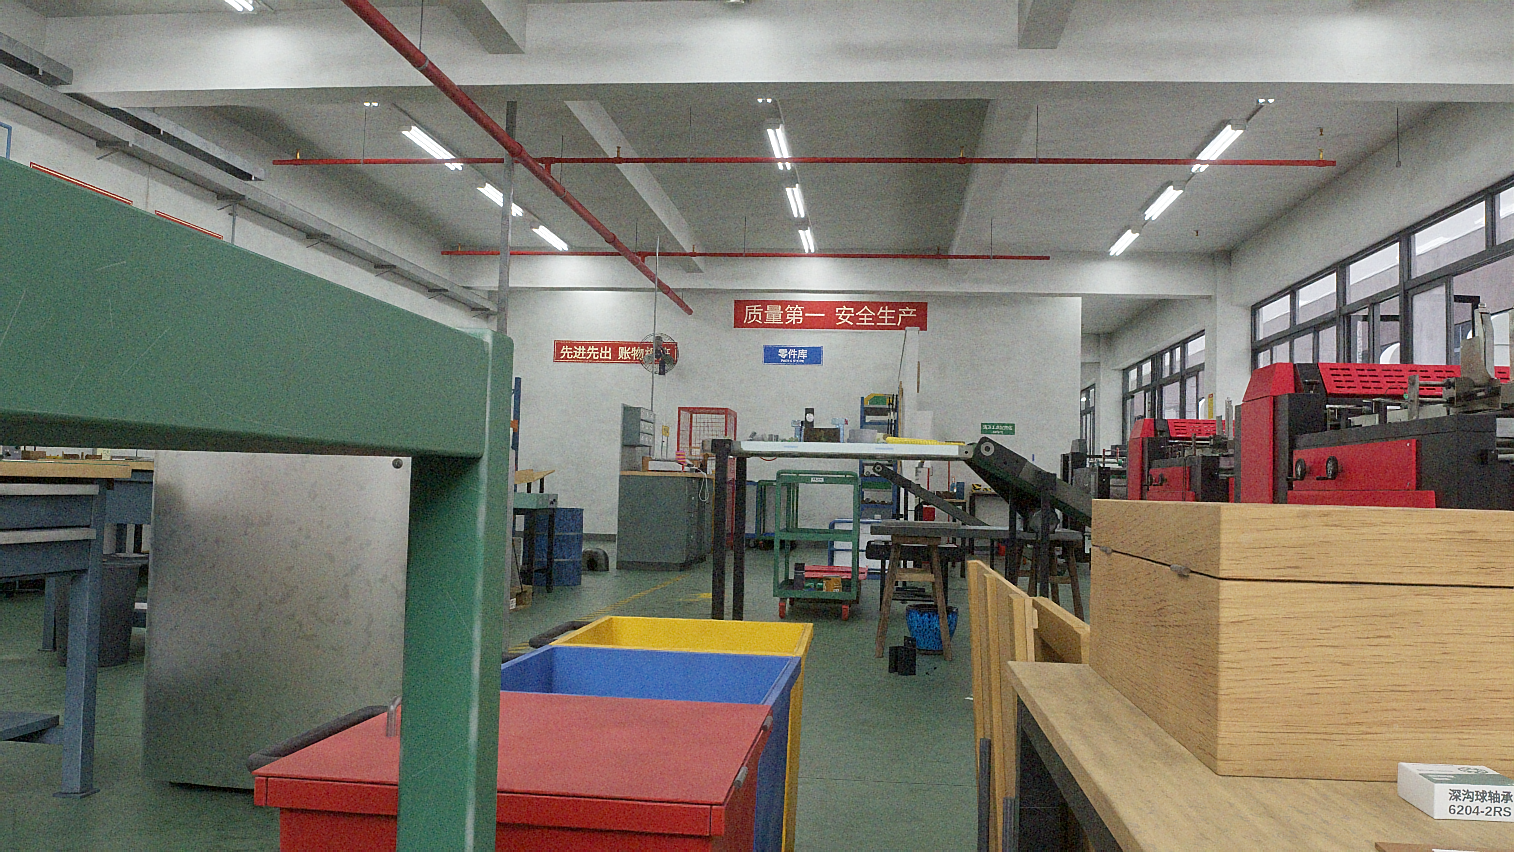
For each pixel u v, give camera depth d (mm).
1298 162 8405
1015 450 15165
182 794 2808
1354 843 585
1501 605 713
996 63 6742
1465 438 3613
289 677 2754
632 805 947
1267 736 723
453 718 428
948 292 13987
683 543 10619
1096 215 11989
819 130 9419
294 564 2769
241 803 2753
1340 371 5267
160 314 236
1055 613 1821
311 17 7184
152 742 2803
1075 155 9886
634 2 6980
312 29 7178
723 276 14186
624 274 14310
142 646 5122
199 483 2814
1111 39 6684
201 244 250
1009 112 7870
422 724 429
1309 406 5109
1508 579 714
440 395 389
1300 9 6586
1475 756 709
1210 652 748
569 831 964
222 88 7216
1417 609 718
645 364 15717
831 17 6855
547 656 1794
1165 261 13672
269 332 279
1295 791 689
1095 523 1164
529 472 7784
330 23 7168
